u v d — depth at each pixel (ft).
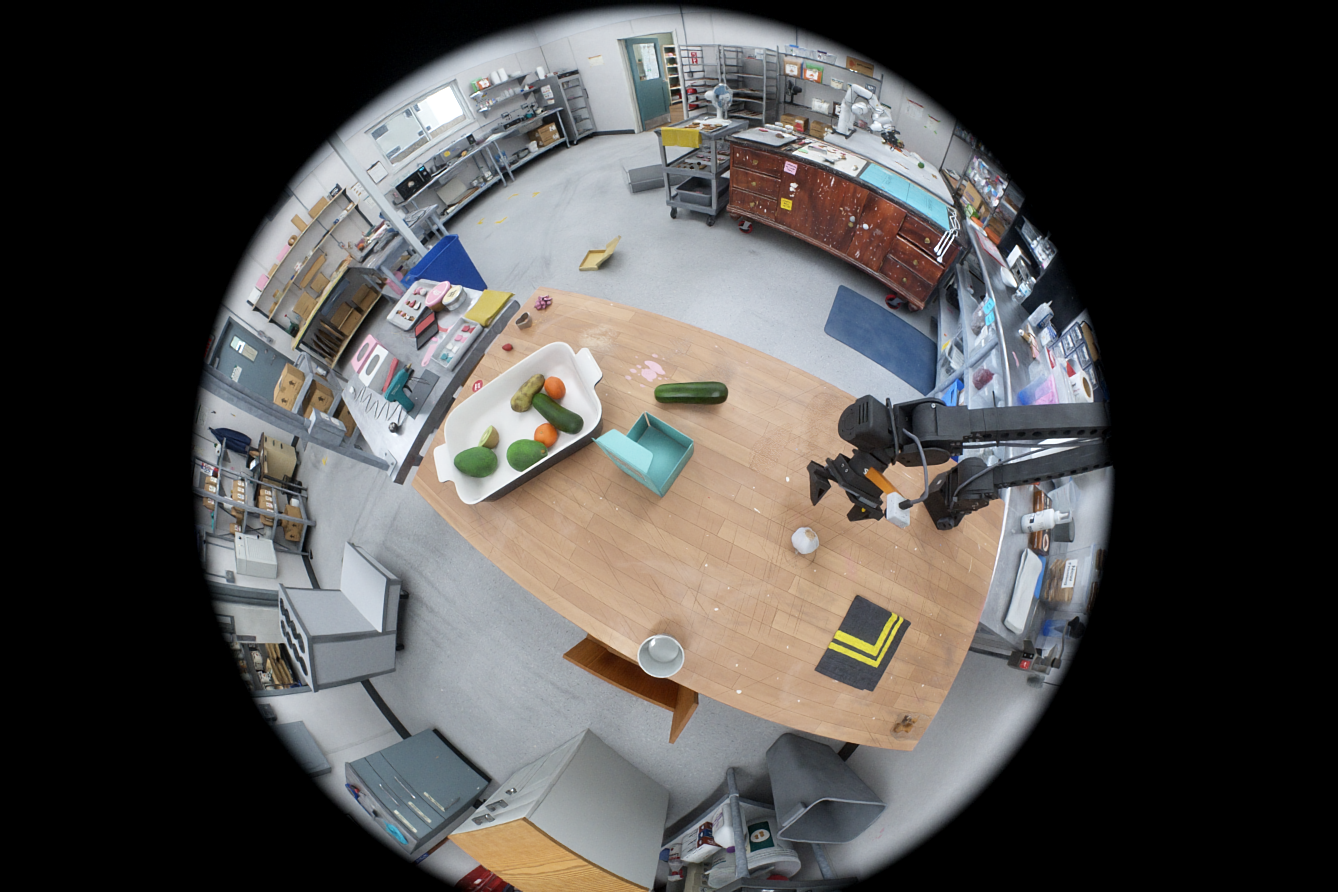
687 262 6.323
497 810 2.070
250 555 2.952
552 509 1.999
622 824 2.268
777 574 1.705
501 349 2.455
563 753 3.429
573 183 8.648
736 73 4.485
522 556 1.943
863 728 1.282
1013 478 0.847
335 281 5.587
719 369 2.100
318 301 5.533
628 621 1.750
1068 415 0.346
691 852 2.023
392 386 2.208
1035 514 1.213
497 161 9.141
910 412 1.075
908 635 1.423
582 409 2.131
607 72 6.127
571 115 8.571
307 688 2.507
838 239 4.629
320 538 6.070
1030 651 0.890
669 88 11.018
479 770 3.817
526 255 7.365
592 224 7.352
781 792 2.319
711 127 4.200
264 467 4.772
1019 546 1.349
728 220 6.691
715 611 1.700
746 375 2.062
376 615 4.099
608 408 2.134
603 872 1.260
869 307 5.364
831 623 1.565
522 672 4.471
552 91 6.770
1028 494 1.429
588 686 4.299
